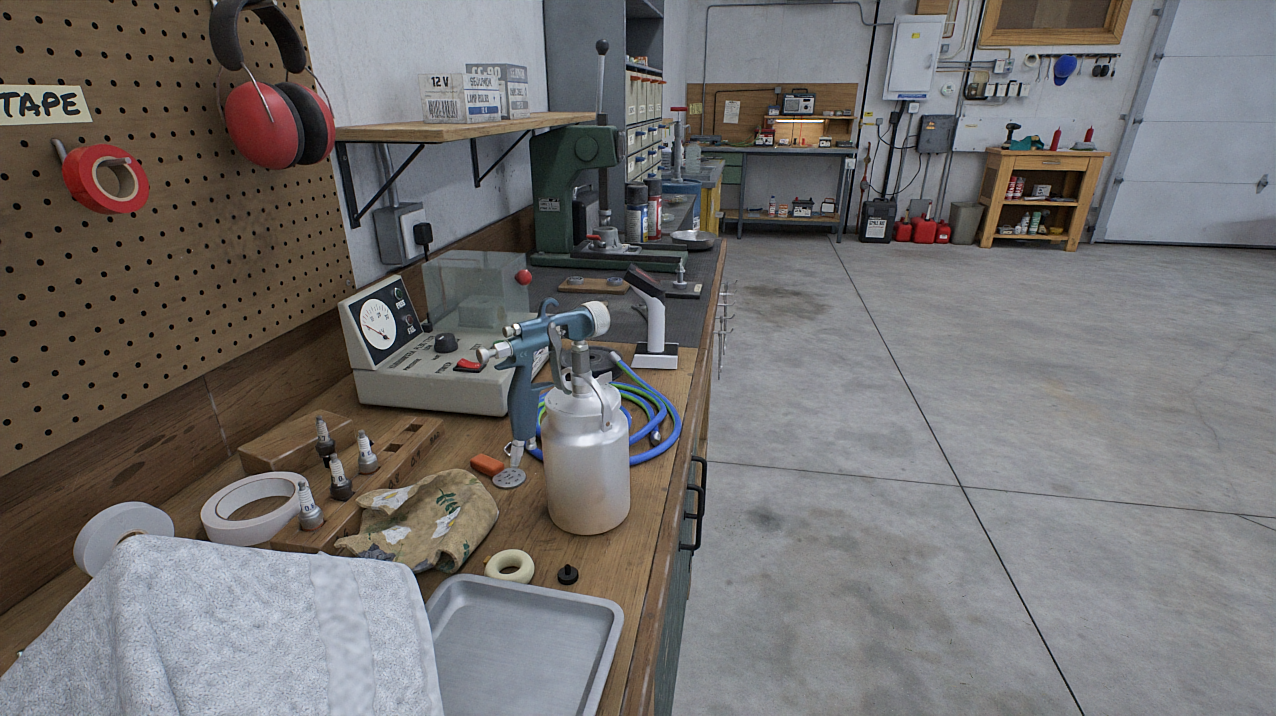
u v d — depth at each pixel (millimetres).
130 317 636
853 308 4143
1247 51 5168
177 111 671
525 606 561
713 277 1625
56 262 564
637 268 1045
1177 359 3347
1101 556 1911
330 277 943
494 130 1122
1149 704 1446
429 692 479
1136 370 3211
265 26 782
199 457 758
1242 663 1551
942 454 2455
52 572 600
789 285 4644
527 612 559
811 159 6185
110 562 429
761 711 1428
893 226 5884
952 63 5630
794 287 4596
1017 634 1634
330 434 799
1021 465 2382
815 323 3868
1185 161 5572
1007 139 5550
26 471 571
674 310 1364
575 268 1695
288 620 477
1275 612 1705
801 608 1715
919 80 5631
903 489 2236
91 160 539
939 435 2592
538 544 651
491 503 667
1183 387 3024
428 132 941
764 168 6302
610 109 2008
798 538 1987
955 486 2254
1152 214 5793
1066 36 5378
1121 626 1659
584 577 606
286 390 898
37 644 426
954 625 1661
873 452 2468
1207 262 5309
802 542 1969
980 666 1542
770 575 1833
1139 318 3965
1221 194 5627
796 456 2439
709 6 5779
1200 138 5479
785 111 5840
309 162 779
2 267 523
